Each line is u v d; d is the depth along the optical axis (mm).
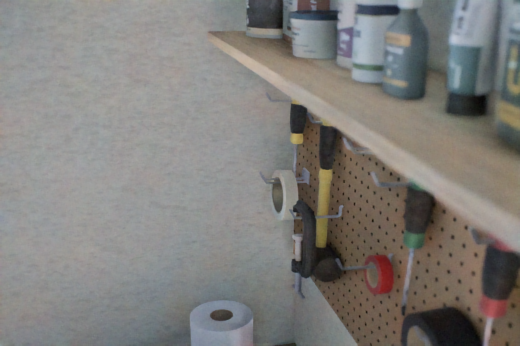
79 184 1369
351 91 698
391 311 978
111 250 1438
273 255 1542
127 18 1276
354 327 1138
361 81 751
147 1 1274
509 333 687
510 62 482
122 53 1297
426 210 803
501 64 699
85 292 1458
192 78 1349
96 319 1488
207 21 1316
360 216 1066
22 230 1373
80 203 1384
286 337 1634
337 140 1139
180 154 1400
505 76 492
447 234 795
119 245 1438
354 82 749
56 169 1346
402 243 921
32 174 1337
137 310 1505
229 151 1424
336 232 1186
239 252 1517
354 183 1079
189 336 1564
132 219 1425
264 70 859
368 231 1038
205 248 1492
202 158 1415
